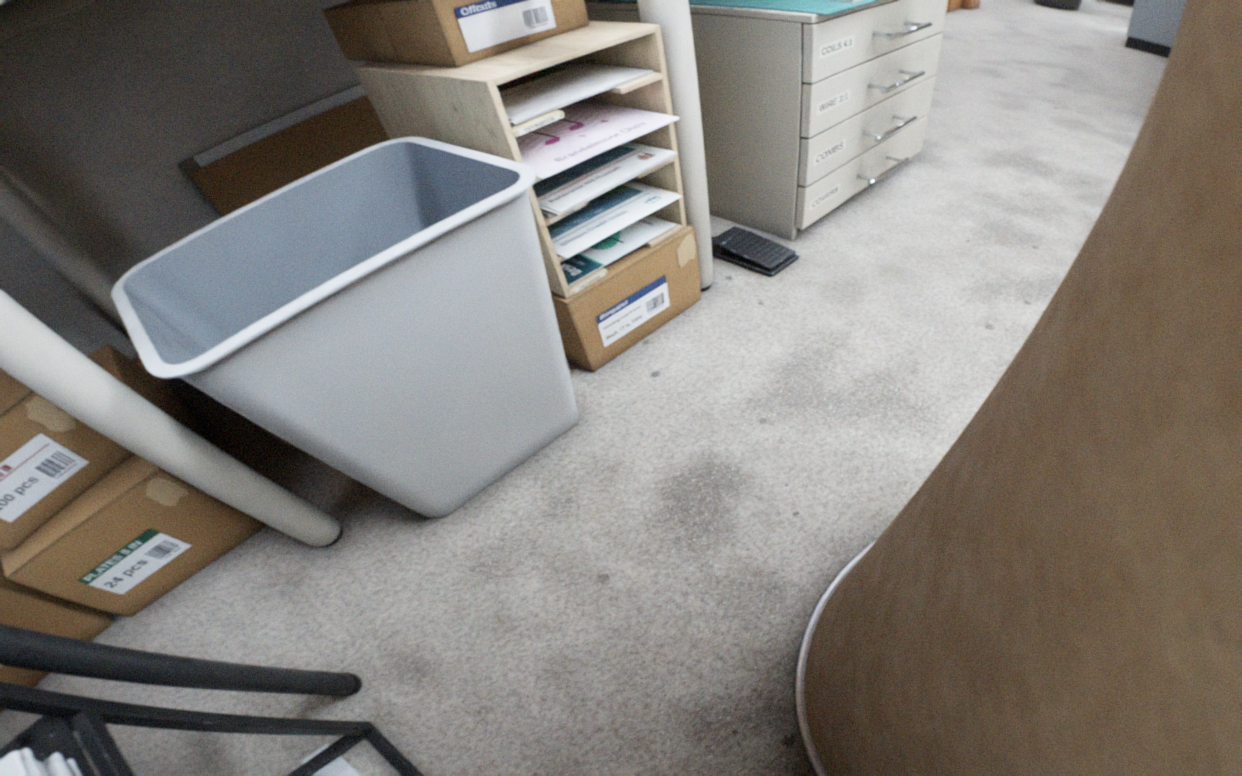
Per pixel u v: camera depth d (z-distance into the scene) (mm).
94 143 793
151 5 706
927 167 1320
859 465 791
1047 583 139
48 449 584
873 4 814
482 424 731
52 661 294
